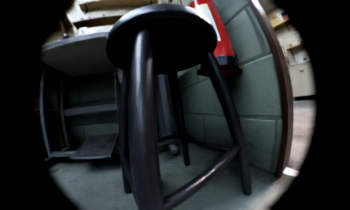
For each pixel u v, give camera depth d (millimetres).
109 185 306
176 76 357
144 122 94
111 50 170
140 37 121
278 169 201
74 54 451
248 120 350
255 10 210
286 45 1599
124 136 267
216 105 534
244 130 370
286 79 207
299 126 439
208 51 215
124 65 253
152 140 94
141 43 117
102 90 867
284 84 198
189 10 120
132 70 109
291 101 220
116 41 148
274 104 243
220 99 221
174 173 397
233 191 229
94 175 357
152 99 107
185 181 334
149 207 71
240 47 334
